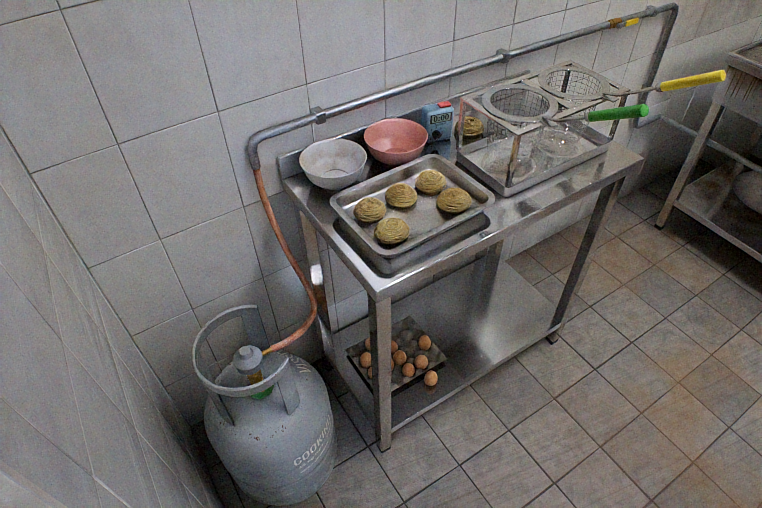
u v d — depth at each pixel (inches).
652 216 88.36
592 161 46.87
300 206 44.12
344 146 45.66
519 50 51.60
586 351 69.07
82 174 36.10
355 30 41.23
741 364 66.76
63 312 26.74
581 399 63.97
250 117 40.93
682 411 62.30
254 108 40.63
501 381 66.12
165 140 38.10
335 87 43.63
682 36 69.51
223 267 49.32
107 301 43.51
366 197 41.61
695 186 82.85
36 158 33.59
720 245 82.89
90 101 33.36
